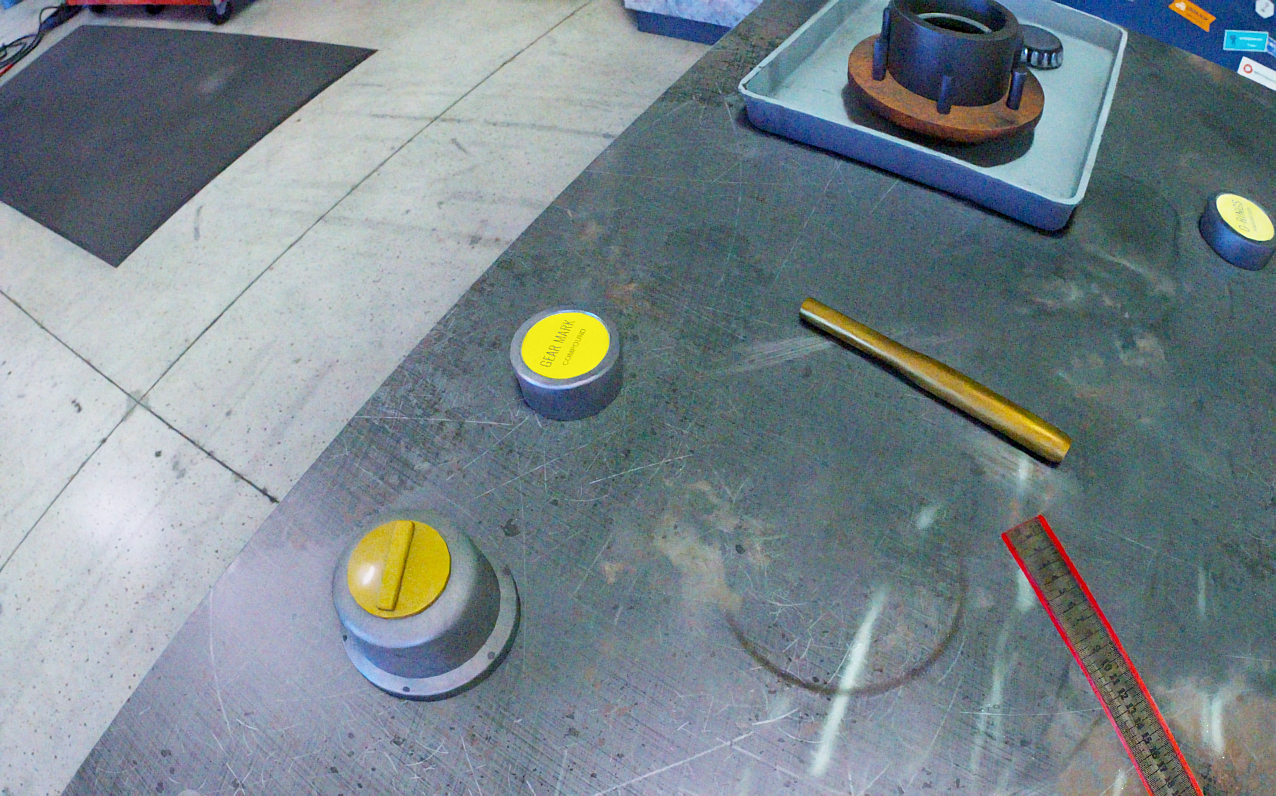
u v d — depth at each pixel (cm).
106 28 347.7
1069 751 37.1
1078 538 44.6
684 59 243.3
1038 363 52.8
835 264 59.8
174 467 162.5
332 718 41.8
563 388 50.3
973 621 42.4
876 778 37.8
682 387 54.0
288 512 50.3
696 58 243.3
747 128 71.3
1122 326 54.3
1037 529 45.2
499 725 41.3
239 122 249.6
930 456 49.2
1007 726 38.5
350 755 40.5
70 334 194.0
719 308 58.0
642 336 56.9
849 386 52.9
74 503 158.5
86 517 156.0
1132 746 36.4
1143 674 38.9
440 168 217.5
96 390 179.5
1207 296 55.6
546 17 270.5
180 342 186.3
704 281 59.7
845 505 47.7
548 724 41.2
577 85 238.1
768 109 68.1
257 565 48.1
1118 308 55.4
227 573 47.8
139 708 42.2
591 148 216.5
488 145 222.1
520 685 42.6
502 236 197.0
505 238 196.5
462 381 55.8
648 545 47.2
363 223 206.1
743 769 38.9
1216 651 38.8
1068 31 80.3
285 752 40.6
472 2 286.0
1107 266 58.1
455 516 49.4
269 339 183.3
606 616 44.7
